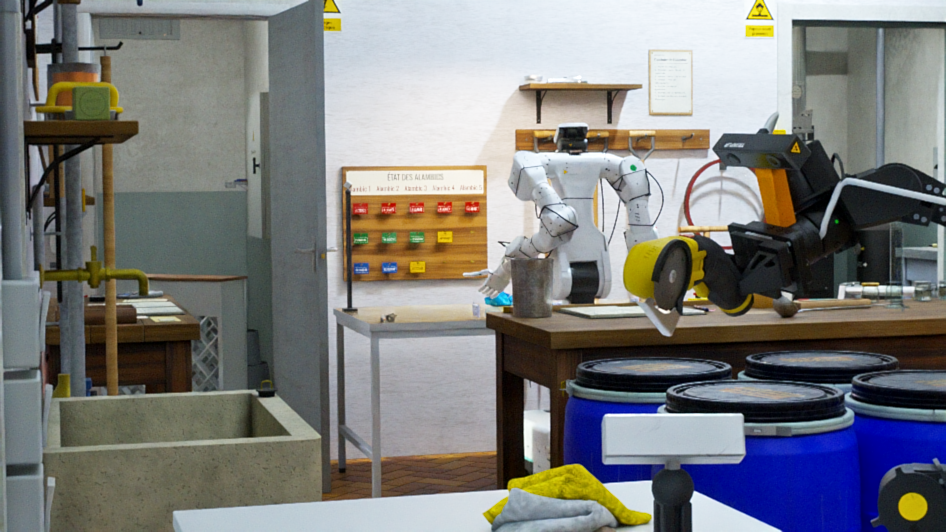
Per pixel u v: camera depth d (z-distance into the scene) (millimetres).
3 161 1506
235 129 11191
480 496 2644
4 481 1367
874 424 3870
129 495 2868
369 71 7566
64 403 3504
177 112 11086
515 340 5024
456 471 7266
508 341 5102
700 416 1037
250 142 9229
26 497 1493
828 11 8139
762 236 1741
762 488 3596
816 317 4917
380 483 6478
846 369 4288
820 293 11114
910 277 9075
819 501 3620
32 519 1495
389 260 7613
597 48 7845
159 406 3556
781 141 1701
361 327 6592
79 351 3589
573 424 4277
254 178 9085
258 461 2924
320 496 2968
